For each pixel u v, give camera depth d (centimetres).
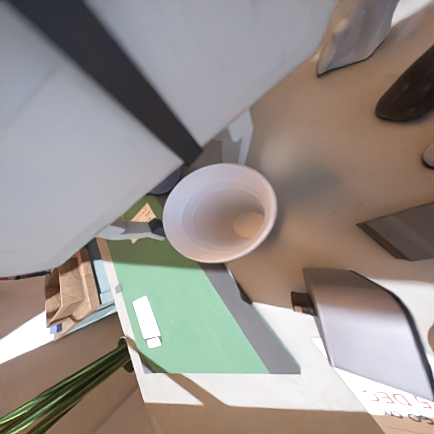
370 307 6.5
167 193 25.1
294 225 14.1
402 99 9.3
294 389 13.0
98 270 44.4
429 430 8.8
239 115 5.4
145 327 25.5
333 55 12.0
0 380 42.7
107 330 67.0
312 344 12.5
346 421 10.9
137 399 49.9
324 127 13.3
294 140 14.8
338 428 11.1
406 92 8.9
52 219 5.1
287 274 14.1
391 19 10.5
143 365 24.9
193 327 19.2
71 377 36.3
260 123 17.1
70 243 6.2
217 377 17.5
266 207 7.0
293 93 15.2
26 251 5.6
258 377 14.8
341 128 12.6
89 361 56.1
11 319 52.9
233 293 16.2
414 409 9.2
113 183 5.1
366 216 11.2
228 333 16.2
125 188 5.4
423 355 5.5
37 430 28.2
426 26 10.3
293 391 13.0
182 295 20.9
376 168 11.1
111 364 42.8
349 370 6.7
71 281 38.8
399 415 9.5
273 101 16.4
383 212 10.7
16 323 52.9
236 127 6.2
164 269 23.8
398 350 5.9
